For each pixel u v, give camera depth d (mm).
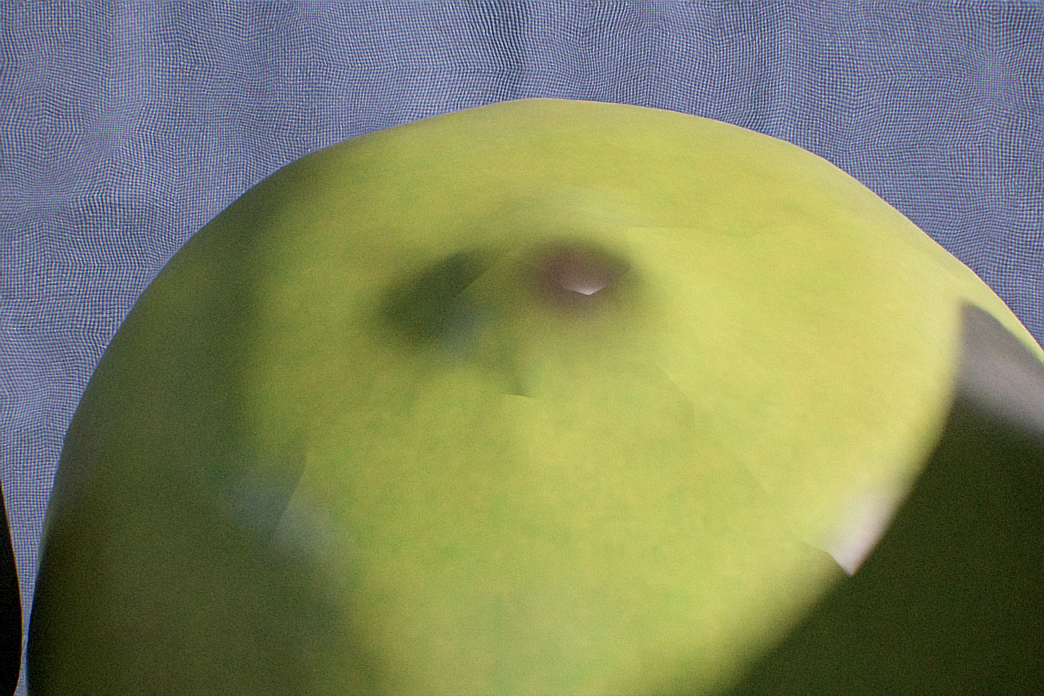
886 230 169
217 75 366
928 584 152
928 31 359
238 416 156
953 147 361
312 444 153
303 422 154
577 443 150
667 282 157
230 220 172
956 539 153
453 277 156
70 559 164
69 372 371
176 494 156
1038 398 166
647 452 150
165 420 160
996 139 360
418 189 165
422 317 156
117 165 368
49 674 164
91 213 369
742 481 150
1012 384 164
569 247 155
